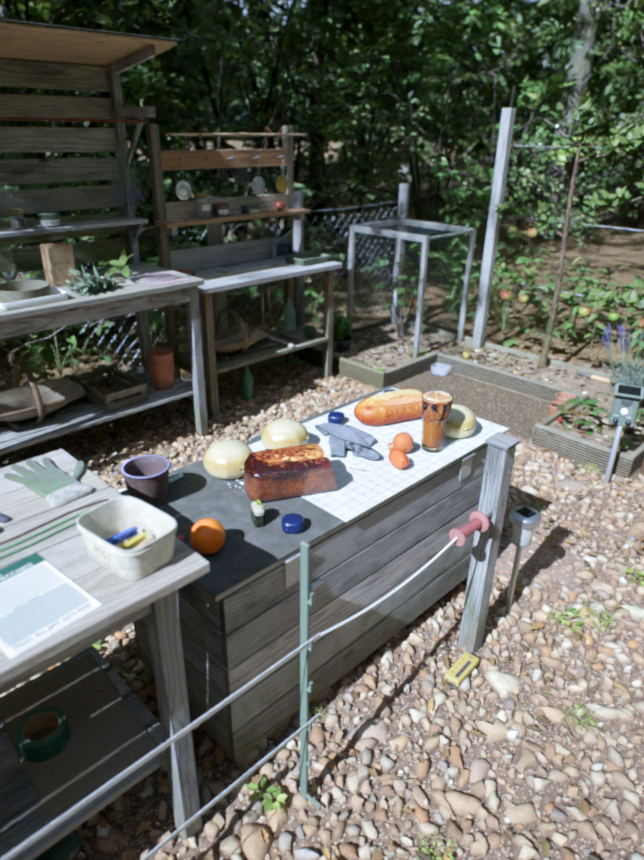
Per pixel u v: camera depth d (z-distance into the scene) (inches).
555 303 149.98
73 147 111.74
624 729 66.48
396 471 67.81
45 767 51.52
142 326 131.44
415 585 74.49
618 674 73.55
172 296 111.71
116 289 106.57
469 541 81.42
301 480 61.51
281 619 57.29
